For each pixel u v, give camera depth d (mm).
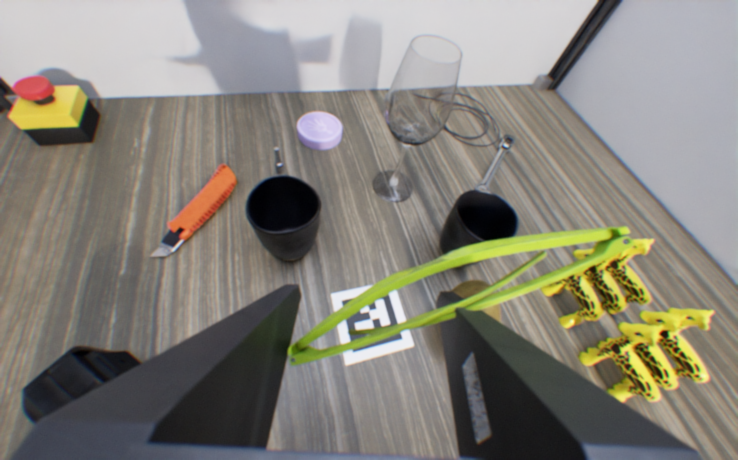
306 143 514
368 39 546
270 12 469
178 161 462
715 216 505
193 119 514
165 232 396
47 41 427
